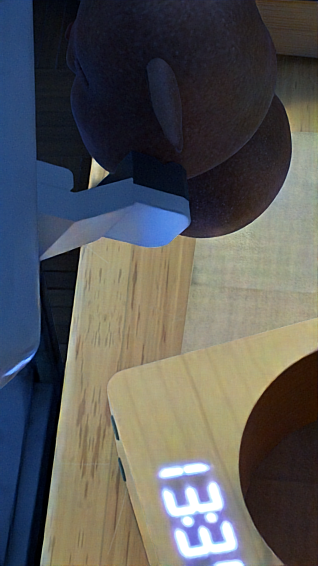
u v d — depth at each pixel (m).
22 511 1.278
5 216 0.284
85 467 0.447
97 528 0.434
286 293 0.478
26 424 1.321
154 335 0.476
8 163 0.291
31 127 0.301
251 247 0.491
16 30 0.310
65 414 0.460
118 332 0.478
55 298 1.587
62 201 0.305
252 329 0.470
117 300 0.486
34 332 0.276
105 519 0.436
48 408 1.342
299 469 0.438
